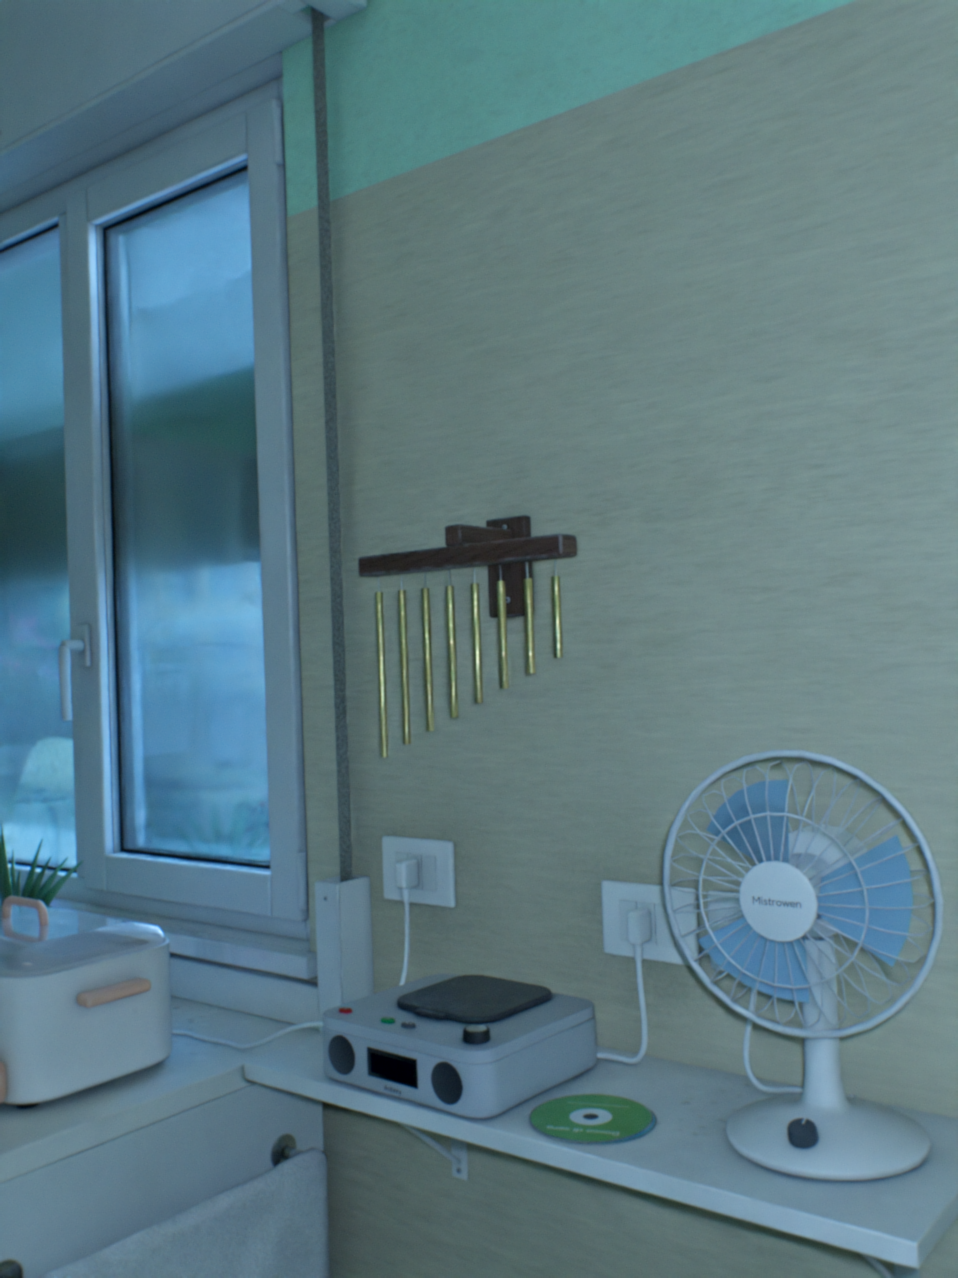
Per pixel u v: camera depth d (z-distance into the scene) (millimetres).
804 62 1207
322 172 1603
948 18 1119
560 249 1393
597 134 1361
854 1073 1176
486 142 1461
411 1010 1279
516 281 1433
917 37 1137
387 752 1426
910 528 1142
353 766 1603
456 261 1491
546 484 1406
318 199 1608
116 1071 1425
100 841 2004
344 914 1542
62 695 1983
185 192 1912
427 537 1521
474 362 1473
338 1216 1622
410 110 1541
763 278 1235
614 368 1348
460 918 1488
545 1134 1105
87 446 2027
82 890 2073
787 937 991
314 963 1620
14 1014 1352
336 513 1587
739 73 1252
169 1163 1398
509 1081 1164
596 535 1363
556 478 1397
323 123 1601
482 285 1465
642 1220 1326
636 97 1329
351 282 1605
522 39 1430
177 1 1701
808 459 1205
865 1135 1022
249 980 1706
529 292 1421
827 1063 1057
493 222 1455
